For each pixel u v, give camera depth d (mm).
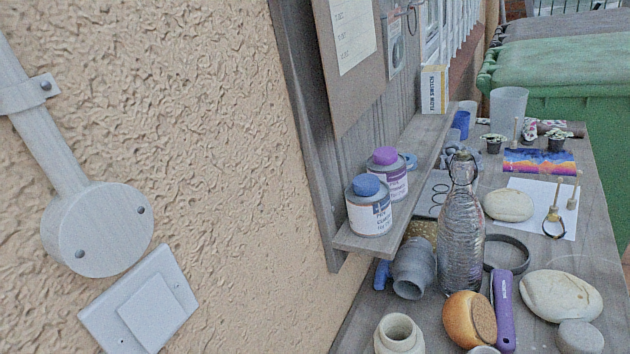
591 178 944
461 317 572
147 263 296
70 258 222
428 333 651
